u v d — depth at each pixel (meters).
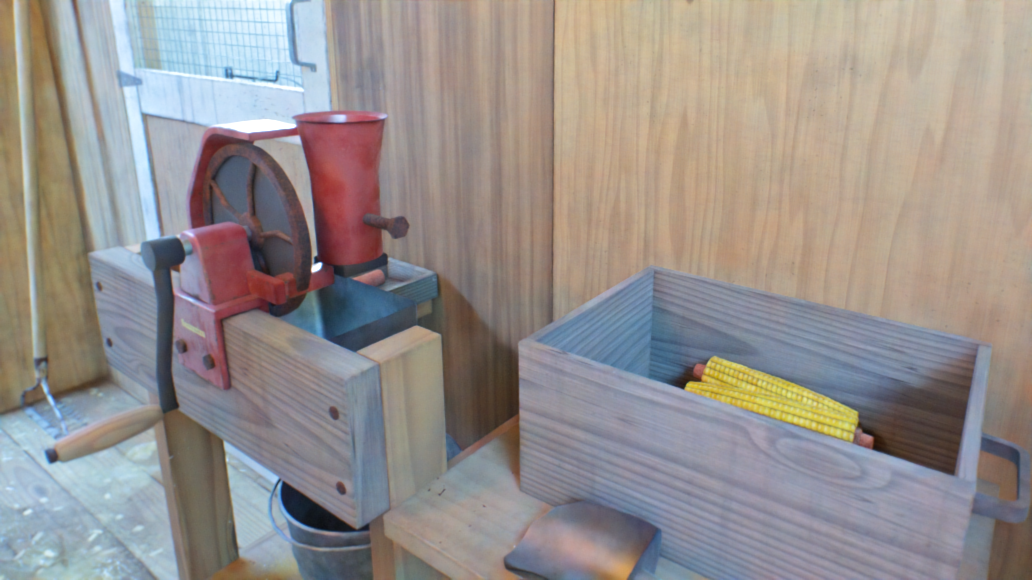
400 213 1.190
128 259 0.846
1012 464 0.710
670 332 0.860
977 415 0.541
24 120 1.743
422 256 1.180
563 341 0.692
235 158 0.738
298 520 0.951
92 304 2.119
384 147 1.179
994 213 0.673
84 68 1.814
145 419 0.675
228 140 0.765
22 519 1.560
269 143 1.398
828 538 0.513
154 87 1.615
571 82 0.929
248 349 0.670
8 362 1.965
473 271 1.115
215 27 2.293
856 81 0.721
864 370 0.737
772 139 0.787
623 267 0.943
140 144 1.717
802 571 0.531
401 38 1.100
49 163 1.969
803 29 0.741
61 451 0.621
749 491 0.541
